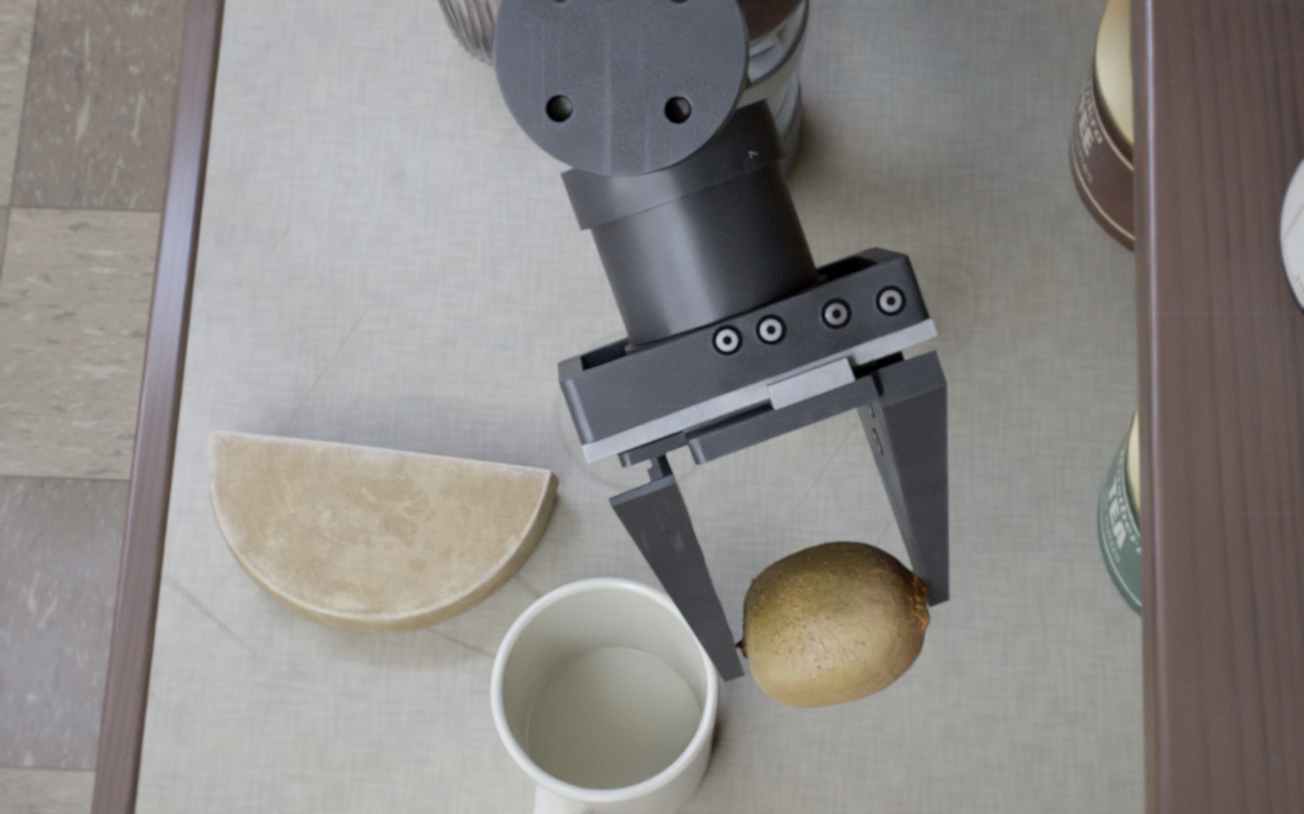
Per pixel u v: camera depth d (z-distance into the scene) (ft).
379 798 3.093
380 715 3.127
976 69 3.389
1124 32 3.069
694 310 2.153
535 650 2.960
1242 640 1.797
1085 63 3.388
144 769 3.113
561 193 3.347
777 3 2.820
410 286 3.310
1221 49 1.947
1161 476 1.839
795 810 3.075
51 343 6.455
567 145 1.911
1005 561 3.168
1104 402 3.233
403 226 3.338
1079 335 3.263
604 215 2.164
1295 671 1.789
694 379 2.141
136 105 6.666
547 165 3.361
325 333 3.292
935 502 2.266
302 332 3.293
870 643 2.292
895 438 2.185
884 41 3.406
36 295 6.499
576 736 3.088
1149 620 1.824
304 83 3.410
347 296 3.308
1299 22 1.953
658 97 1.904
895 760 3.091
